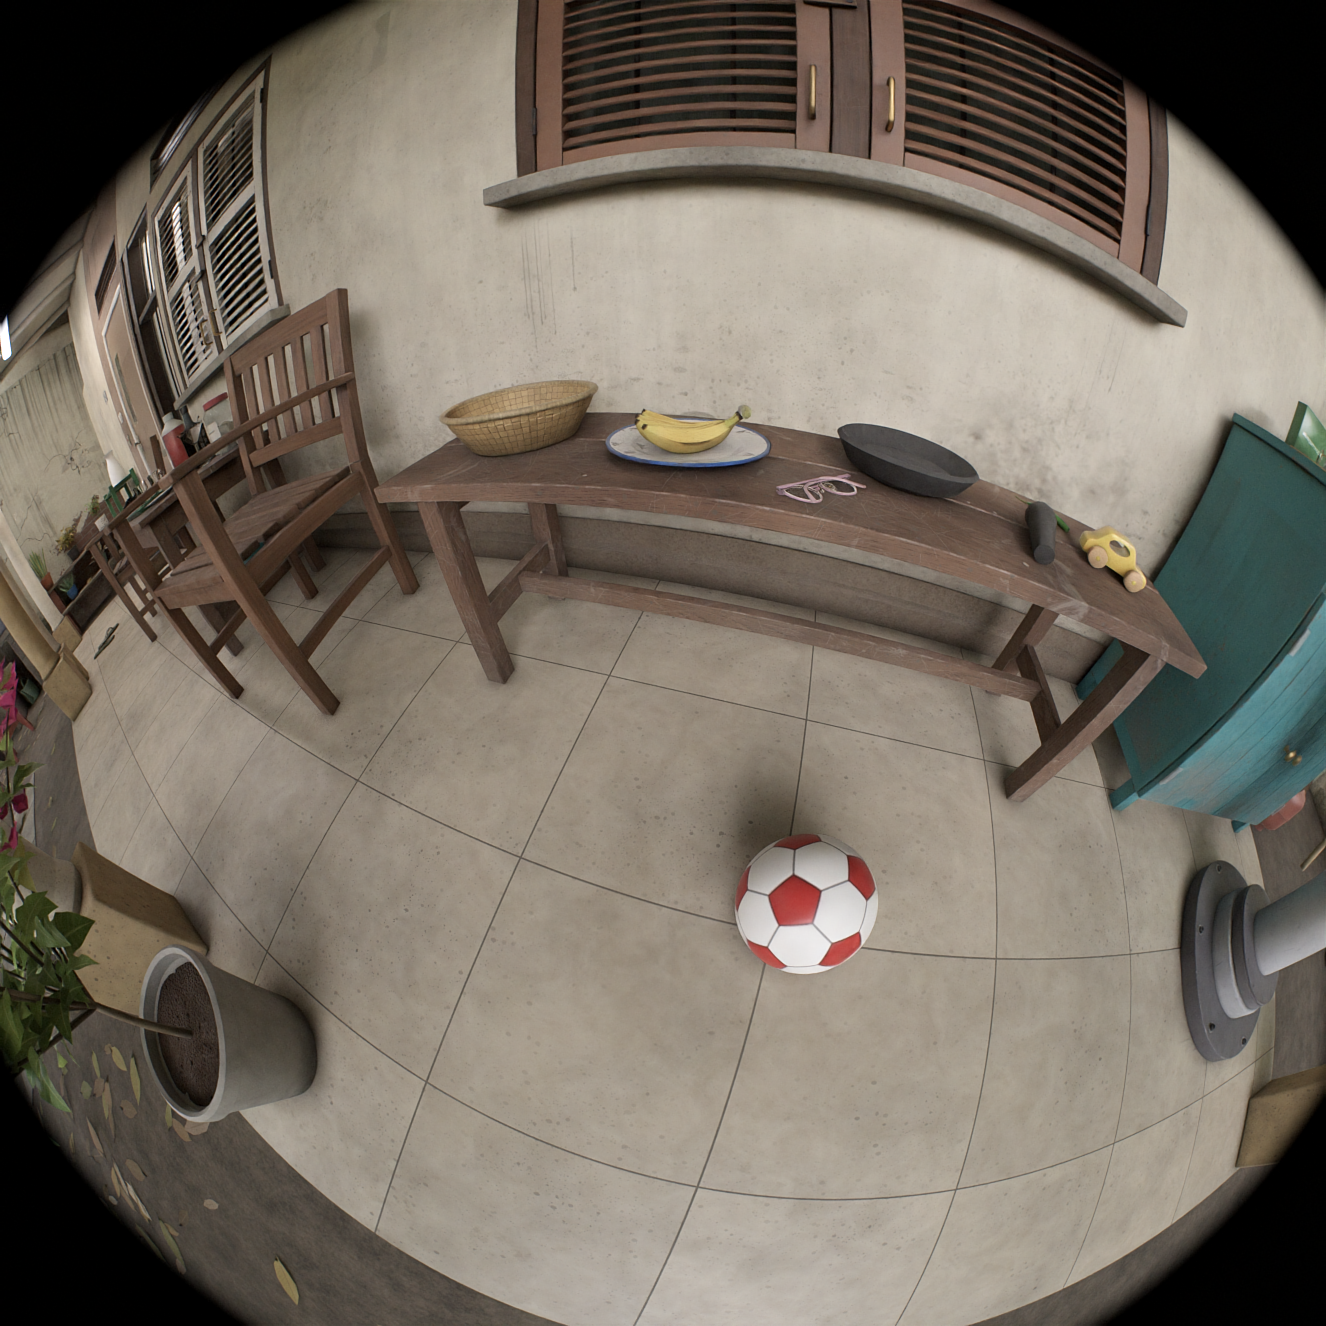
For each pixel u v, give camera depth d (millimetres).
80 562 1217
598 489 441
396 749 734
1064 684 855
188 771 646
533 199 395
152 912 312
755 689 836
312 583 1073
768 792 693
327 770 693
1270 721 253
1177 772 445
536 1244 216
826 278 455
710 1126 364
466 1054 410
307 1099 292
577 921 555
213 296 421
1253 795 358
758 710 803
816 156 250
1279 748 257
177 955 239
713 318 566
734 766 726
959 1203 210
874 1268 161
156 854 483
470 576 653
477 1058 409
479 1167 294
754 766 725
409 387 769
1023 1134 261
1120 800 594
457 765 717
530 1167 308
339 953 473
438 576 1112
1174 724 466
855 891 416
